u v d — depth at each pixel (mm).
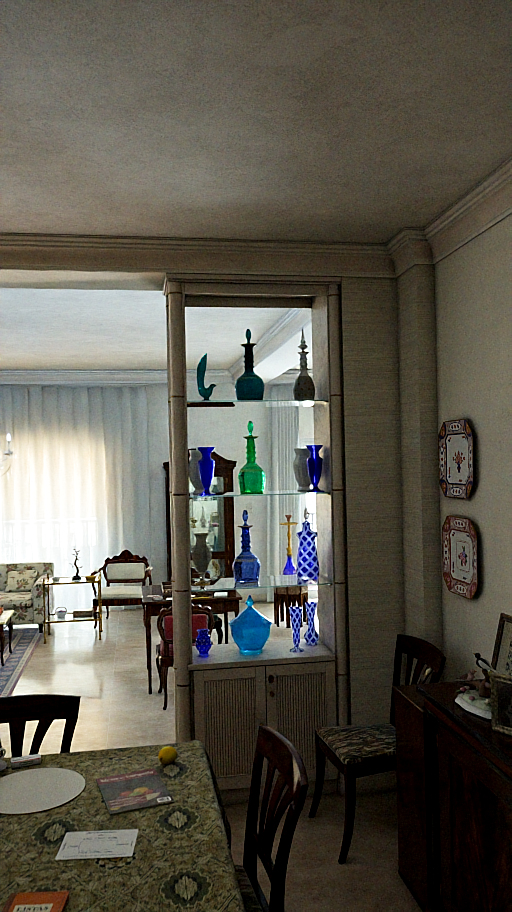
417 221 3586
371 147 2720
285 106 2389
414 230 3686
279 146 2693
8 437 6787
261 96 2320
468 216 3321
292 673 3951
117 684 6081
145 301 5227
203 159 2794
